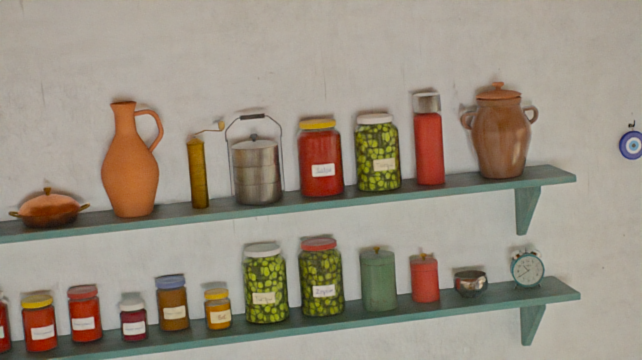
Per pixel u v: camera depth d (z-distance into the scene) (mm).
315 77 3319
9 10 3139
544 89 3449
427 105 3240
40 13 3155
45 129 3203
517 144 3259
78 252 3270
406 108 3381
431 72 3378
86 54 3193
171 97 3253
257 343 3405
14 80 3169
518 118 3261
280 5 3270
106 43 3199
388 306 3298
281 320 3278
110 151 3113
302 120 3331
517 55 3418
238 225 3343
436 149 3264
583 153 3502
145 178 3098
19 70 3167
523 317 3508
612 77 3483
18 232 3042
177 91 3254
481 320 3524
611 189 3536
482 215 3474
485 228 3482
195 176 3167
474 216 3470
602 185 3529
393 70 3357
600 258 3565
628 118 3512
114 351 3115
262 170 3156
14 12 3142
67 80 3194
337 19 3305
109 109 3227
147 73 3231
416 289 3353
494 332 3537
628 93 3500
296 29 3289
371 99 3358
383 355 3483
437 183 3279
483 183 3249
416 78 3372
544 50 3431
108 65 3208
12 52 3157
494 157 3273
